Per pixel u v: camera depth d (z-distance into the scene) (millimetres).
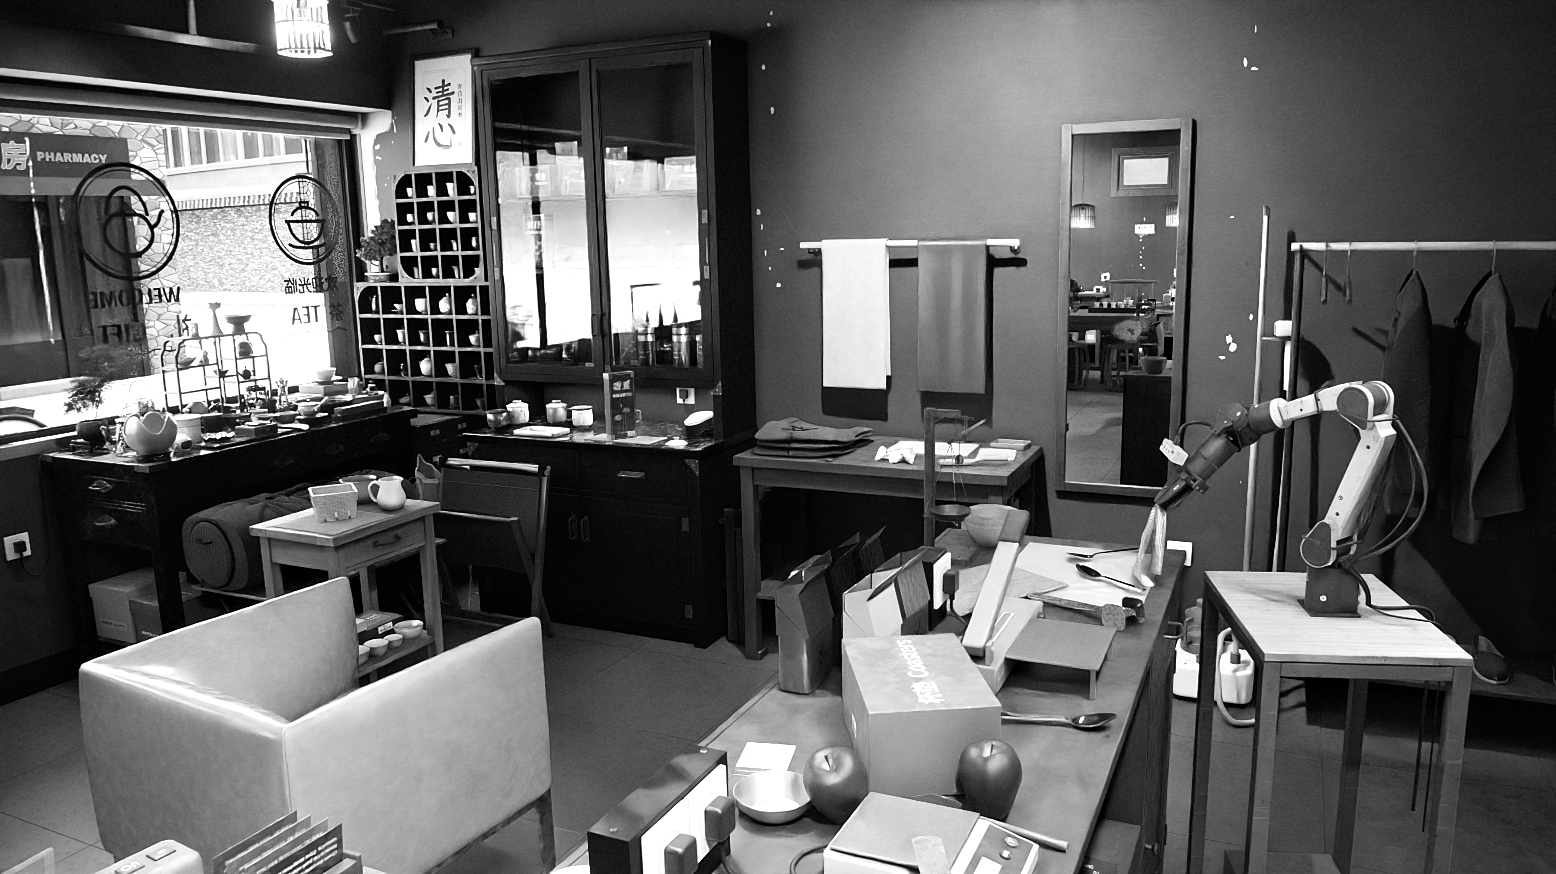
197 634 2451
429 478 4577
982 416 4135
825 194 4244
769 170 4324
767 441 3983
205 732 2046
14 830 2985
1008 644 1781
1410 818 2904
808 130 4227
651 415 4754
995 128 3929
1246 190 3619
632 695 3832
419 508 3479
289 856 877
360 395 4736
